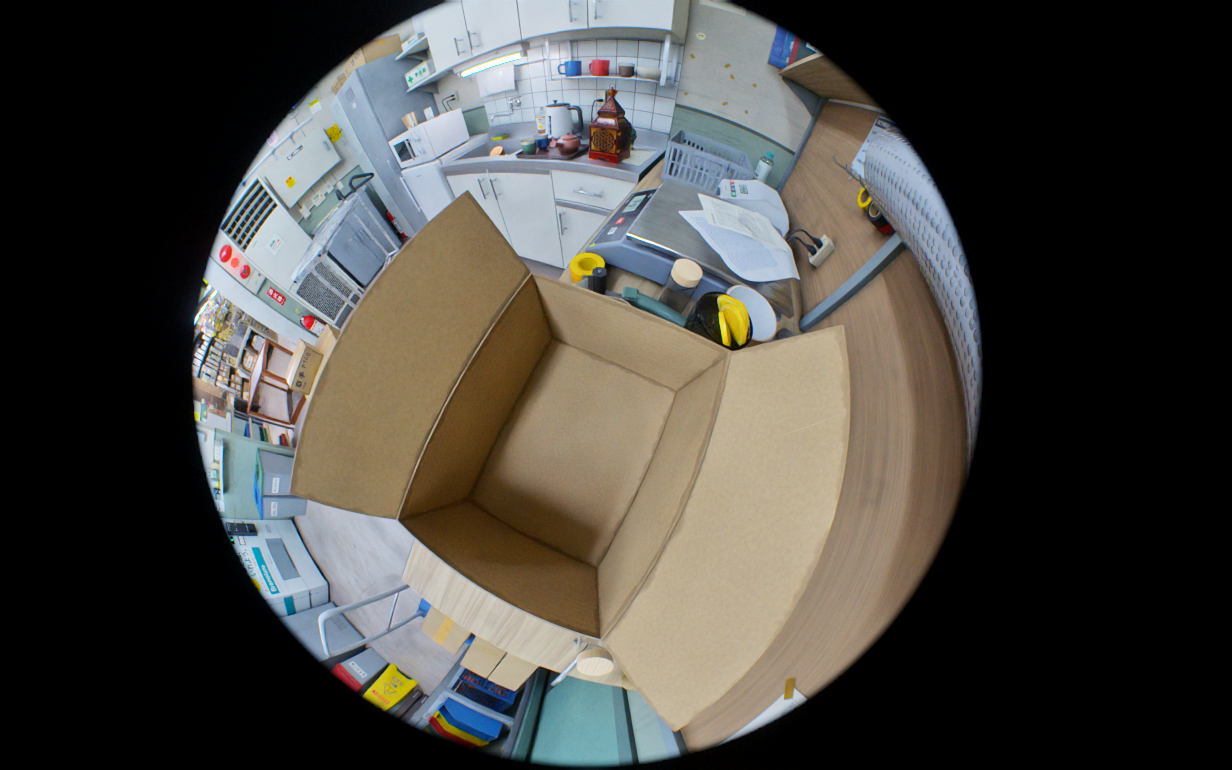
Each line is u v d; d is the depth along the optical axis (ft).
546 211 3.222
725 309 0.781
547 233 3.713
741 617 0.204
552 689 1.243
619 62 1.257
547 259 4.428
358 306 0.362
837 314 0.929
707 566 0.354
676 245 1.090
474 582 0.446
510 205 3.333
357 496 0.389
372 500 0.431
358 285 4.797
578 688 0.986
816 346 0.384
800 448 0.332
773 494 0.335
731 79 0.921
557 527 0.955
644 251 1.211
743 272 1.026
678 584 0.374
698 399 0.797
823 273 1.118
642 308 1.237
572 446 1.093
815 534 0.206
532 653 0.647
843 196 0.731
